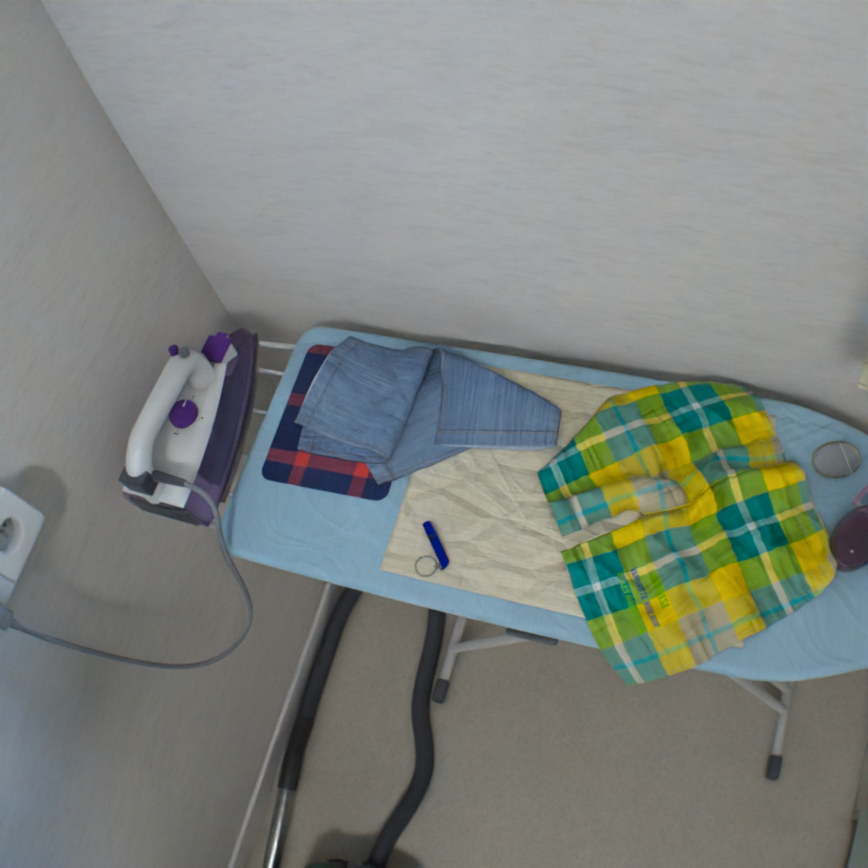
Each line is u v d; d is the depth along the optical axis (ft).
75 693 3.200
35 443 2.794
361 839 5.051
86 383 3.017
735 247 2.504
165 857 4.072
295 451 3.217
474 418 3.114
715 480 2.748
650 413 2.994
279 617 5.089
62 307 2.810
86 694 3.276
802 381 3.011
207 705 4.345
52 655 3.032
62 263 2.764
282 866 5.031
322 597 5.701
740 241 2.472
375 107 2.442
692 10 1.810
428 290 3.258
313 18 2.182
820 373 2.929
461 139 2.463
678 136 2.186
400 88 2.343
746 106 2.012
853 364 2.813
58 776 3.124
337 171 2.767
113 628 3.418
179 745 4.100
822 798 4.623
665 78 2.024
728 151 2.172
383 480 3.073
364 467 3.126
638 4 1.847
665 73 2.010
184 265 3.497
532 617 2.730
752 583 2.629
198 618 4.124
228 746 4.660
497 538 2.892
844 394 2.991
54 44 2.456
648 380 3.098
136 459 2.877
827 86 1.858
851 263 2.379
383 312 3.507
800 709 4.943
